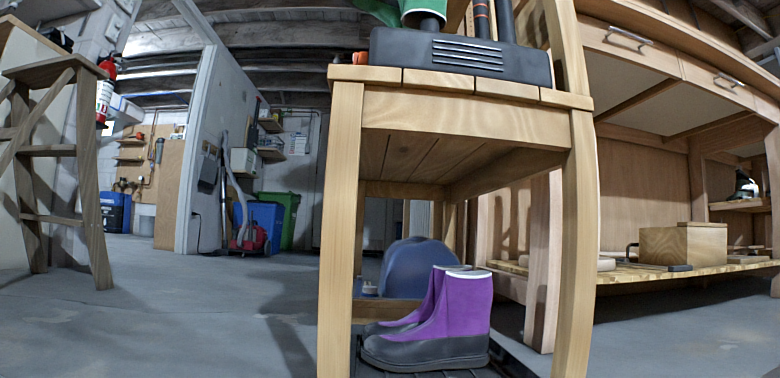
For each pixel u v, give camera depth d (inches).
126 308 25.75
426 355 20.46
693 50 27.46
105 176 136.47
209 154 86.22
